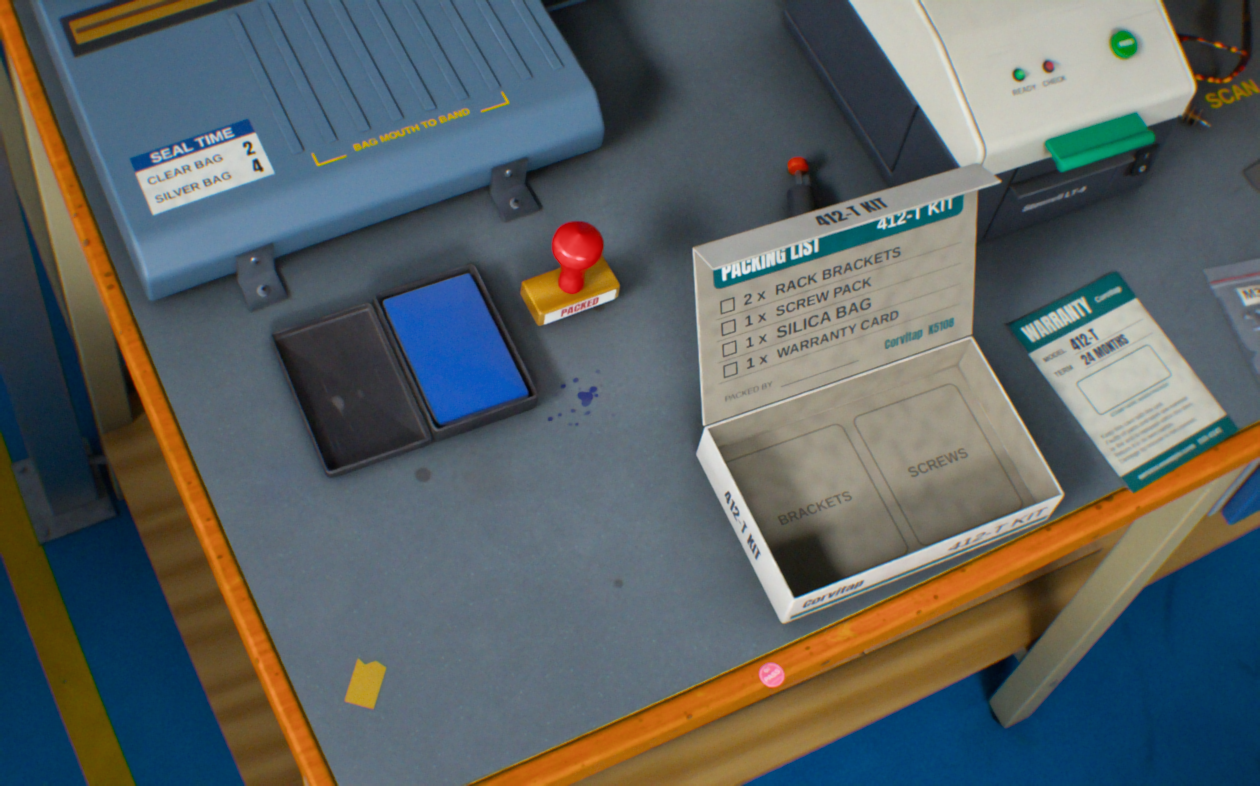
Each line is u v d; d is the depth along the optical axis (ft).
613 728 3.522
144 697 6.278
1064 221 4.297
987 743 6.585
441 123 3.994
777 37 4.477
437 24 4.138
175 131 3.899
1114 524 3.928
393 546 3.659
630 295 4.034
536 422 3.844
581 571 3.683
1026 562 3.824
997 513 3.860
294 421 3.774
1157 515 5.200
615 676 3.576
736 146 4.284
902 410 3.962
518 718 3.507
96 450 6.742
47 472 6.280
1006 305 4.149
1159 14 4.031
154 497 6.070
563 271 3.886
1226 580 7.055
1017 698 6.396
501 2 4.195
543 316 3.916
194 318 3.869
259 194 3.841
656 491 3.796
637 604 3.661
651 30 4.437
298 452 3.739
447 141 3.981
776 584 3.634
